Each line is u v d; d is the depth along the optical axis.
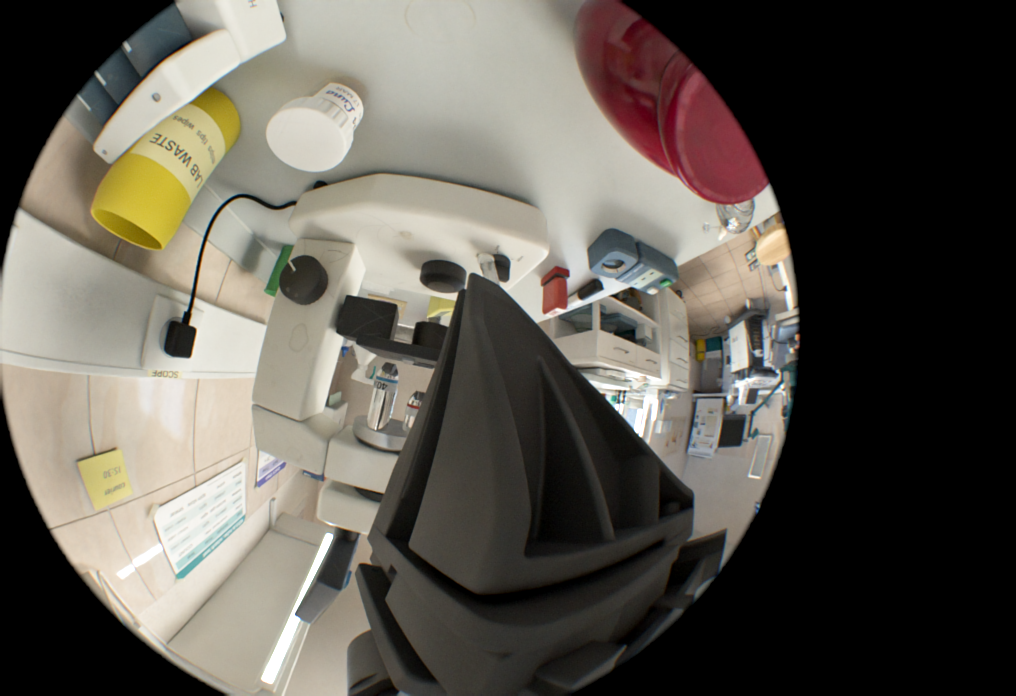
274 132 0.080
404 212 0.164
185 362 0.207
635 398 1.345
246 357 0.361
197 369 0.239
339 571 0.138
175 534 0.151
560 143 0.095
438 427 0.051
